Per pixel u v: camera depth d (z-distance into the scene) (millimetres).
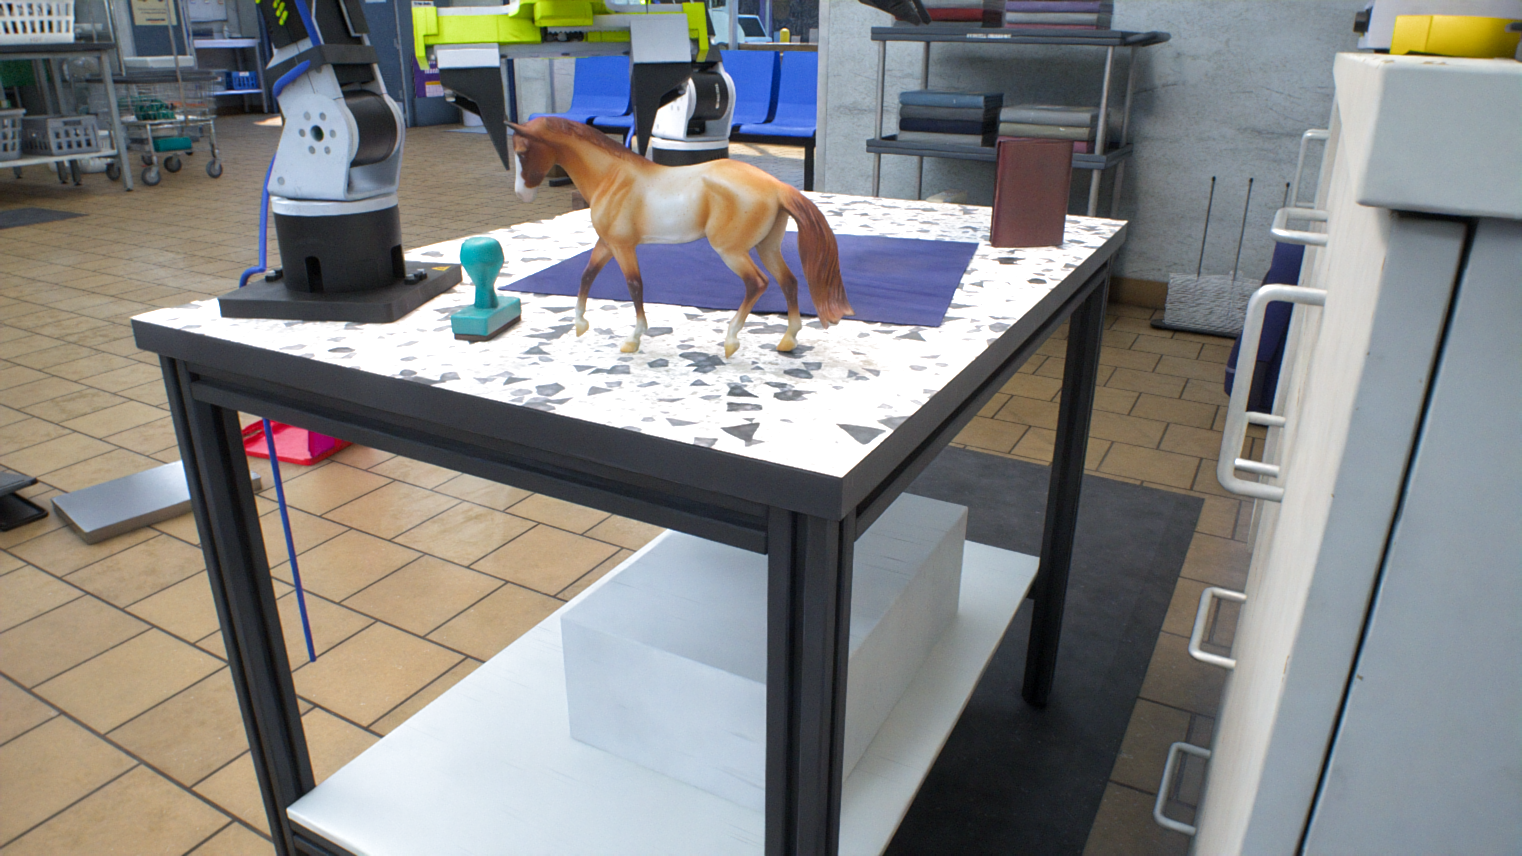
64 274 3948
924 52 3577
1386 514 277
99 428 2387
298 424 698
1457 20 1196
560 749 990
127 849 1143
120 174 6617
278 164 736
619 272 886
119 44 6510
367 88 756
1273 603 454
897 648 1026
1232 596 975
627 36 638
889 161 3883
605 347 679
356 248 748
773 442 523
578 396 586
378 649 1540
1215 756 836
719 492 523
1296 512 424
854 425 547
